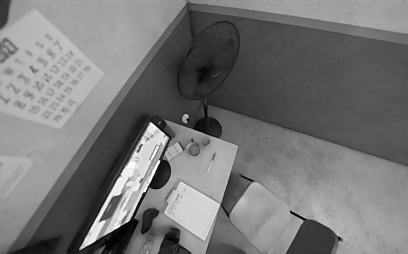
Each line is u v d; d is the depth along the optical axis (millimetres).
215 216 684
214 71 565
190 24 863
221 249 1192
